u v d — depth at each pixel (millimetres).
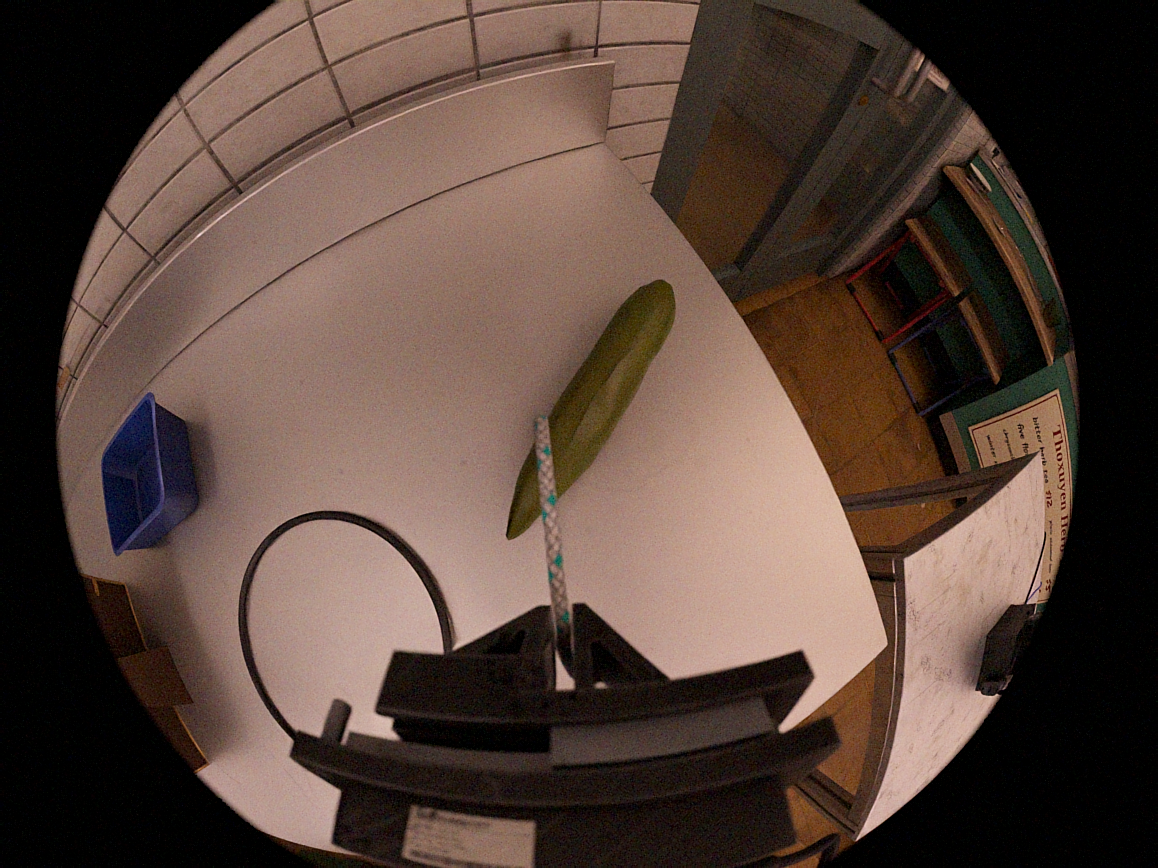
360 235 275
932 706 213
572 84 231
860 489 1101
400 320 257
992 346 782
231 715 176
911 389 1199
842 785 804
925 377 1216
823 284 1286
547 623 104
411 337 254
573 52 225
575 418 208
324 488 228
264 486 226
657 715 58
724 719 56
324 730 55
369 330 254
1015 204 459
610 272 269
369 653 204
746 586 221
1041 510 265
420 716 59
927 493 580
